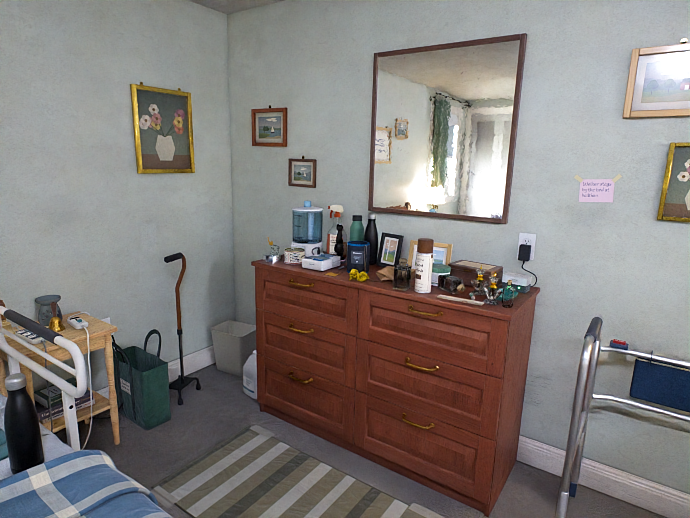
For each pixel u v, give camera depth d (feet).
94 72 7.092
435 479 6.097
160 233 8.456
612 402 6.080
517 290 6.023
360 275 6.438
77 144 7.036
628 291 5.761
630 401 5.538
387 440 6.478
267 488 6.186
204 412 8.023
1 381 6.441
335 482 6.336
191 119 8.575
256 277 7.486
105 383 7.979
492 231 6.636
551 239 6.188
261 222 9.369
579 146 5.812
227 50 9.120
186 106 8.502
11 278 6.556
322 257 7.084
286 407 7.584
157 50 7.896
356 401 6.675
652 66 5.232
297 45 8.111
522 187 6.295
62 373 7.343
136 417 7.535
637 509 6.008
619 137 5.548
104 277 7.692
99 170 7.369
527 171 6.223
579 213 5.938
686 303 5.432
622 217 5.667
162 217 8.443
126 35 7.419
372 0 7.134
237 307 10.258
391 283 6.321
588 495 6.241
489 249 6.706
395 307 6.017
